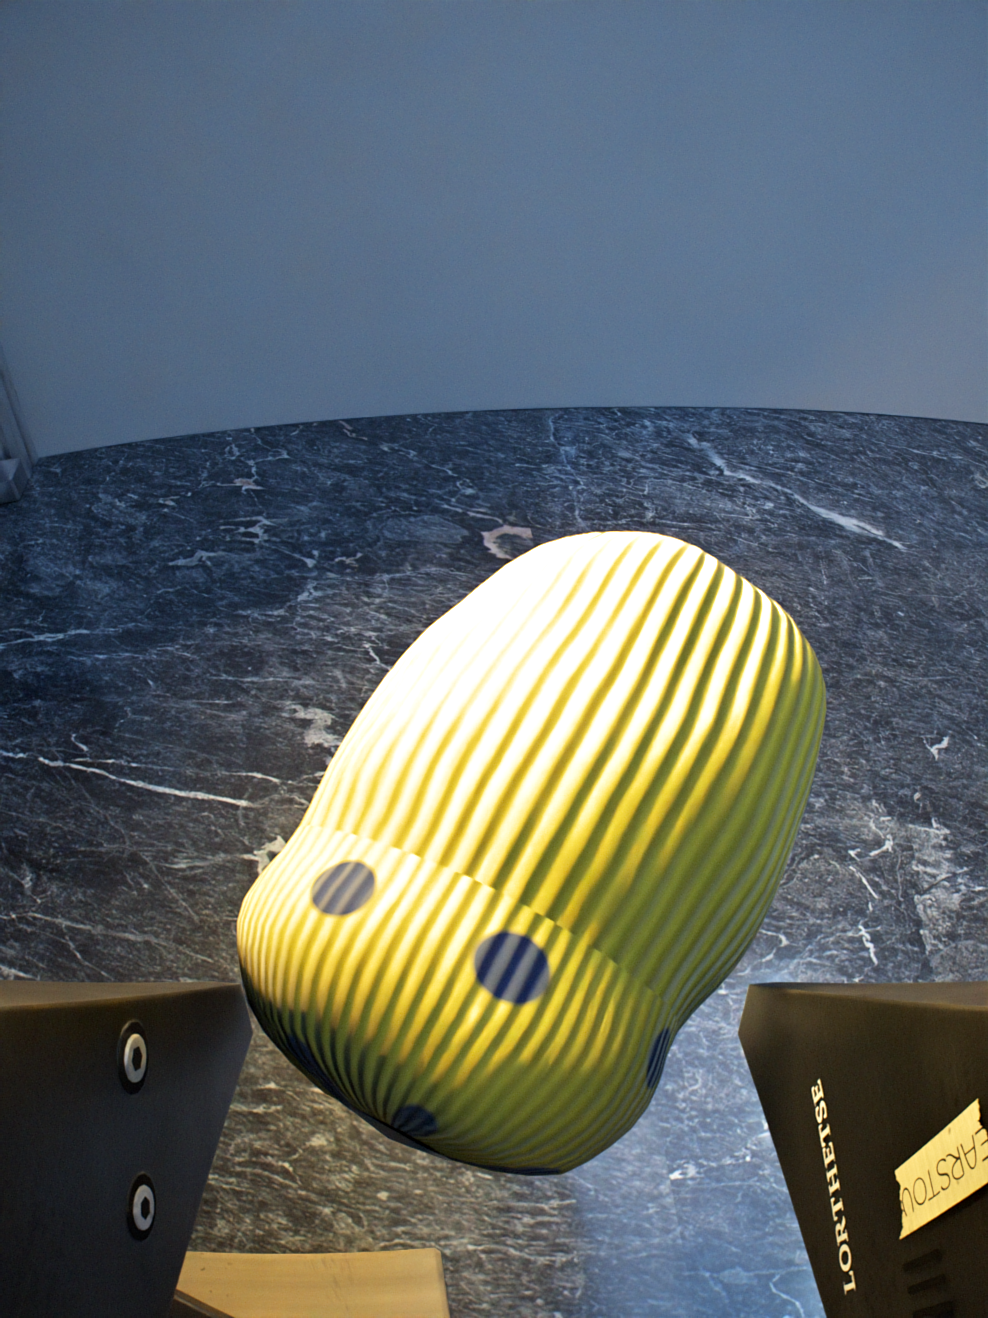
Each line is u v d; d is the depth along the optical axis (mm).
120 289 359
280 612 361
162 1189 80
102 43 253
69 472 420
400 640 354
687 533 404
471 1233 215
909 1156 64
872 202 366
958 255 391
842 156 343
